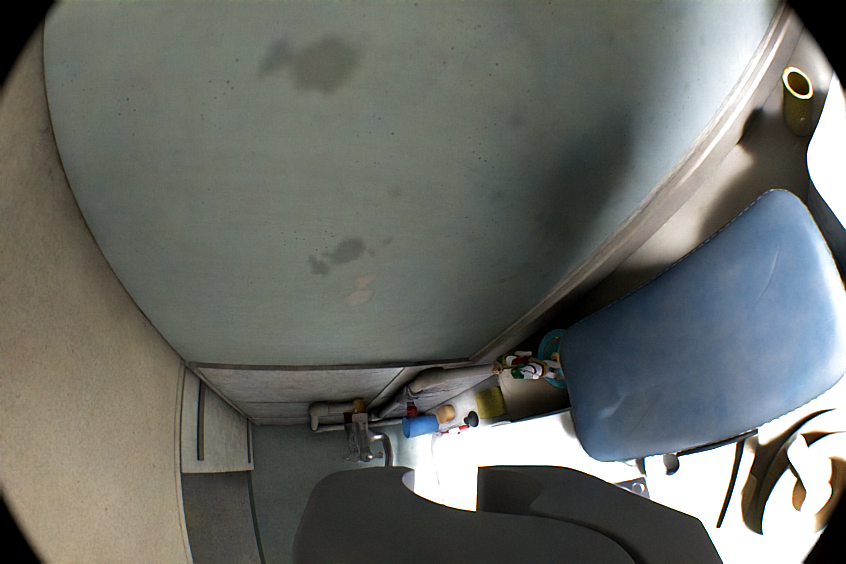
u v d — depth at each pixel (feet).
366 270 0.670
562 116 0.396
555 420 0.784
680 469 0.474
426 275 0.741
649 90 0.332
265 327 0.796
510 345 1.291
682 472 0.464
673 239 0.640
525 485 0.210
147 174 0.294
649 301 0.450
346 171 0.431
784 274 0.175
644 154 0.479
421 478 2.568
